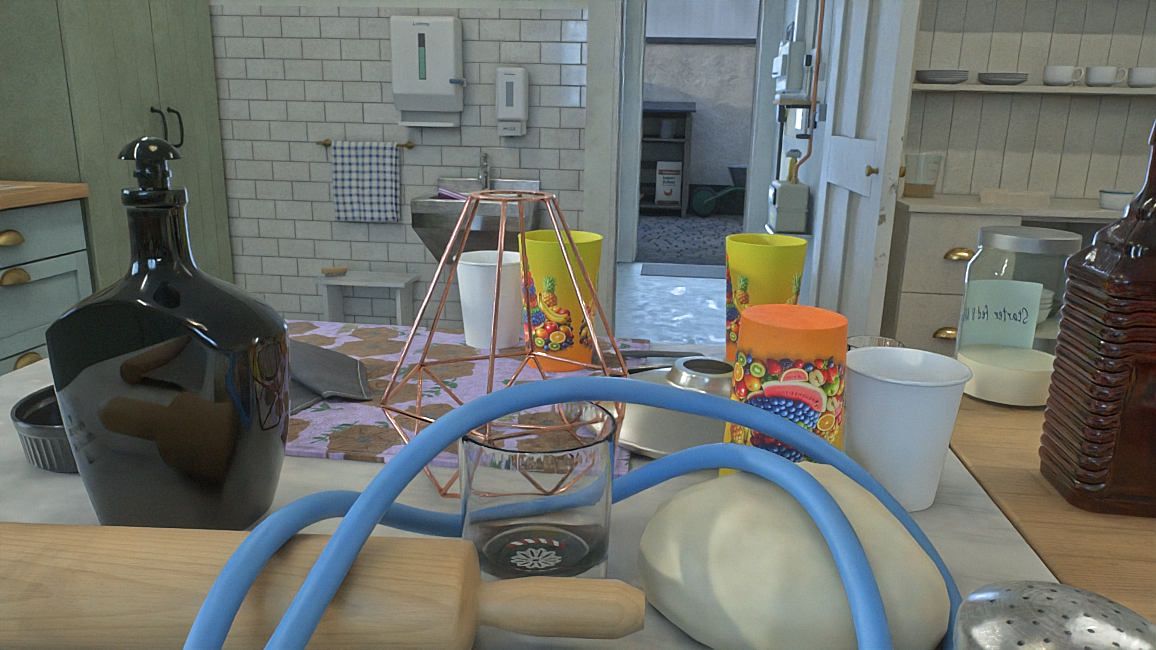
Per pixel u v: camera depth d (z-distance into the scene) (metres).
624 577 0.447
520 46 3.026
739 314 0.813
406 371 0.772
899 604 0.363
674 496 0.432
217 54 3.151
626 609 0.361
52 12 2.354
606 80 3.025
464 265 0.826
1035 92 2.748
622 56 3.043
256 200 3.282
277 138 3.209
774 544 0.375
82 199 2.491
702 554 0.387
